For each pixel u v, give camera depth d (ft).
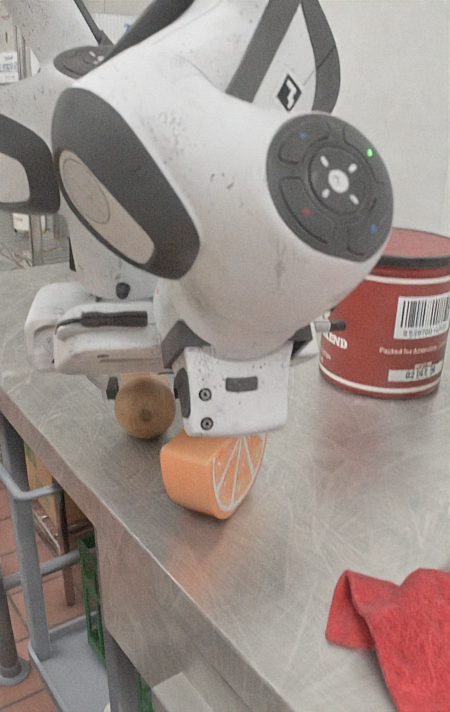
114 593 1.853
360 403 2.299
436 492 1.802
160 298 1.339
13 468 3.489
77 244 1.622
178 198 0.994
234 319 1.123
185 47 1.052
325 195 0.913
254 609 1.383
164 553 1.543
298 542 1.594
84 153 0.998
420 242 2.328
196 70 1.030
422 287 2.167
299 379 2.471
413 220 3.540
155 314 1.385
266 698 1.225
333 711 1.149
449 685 1.182
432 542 1.601
